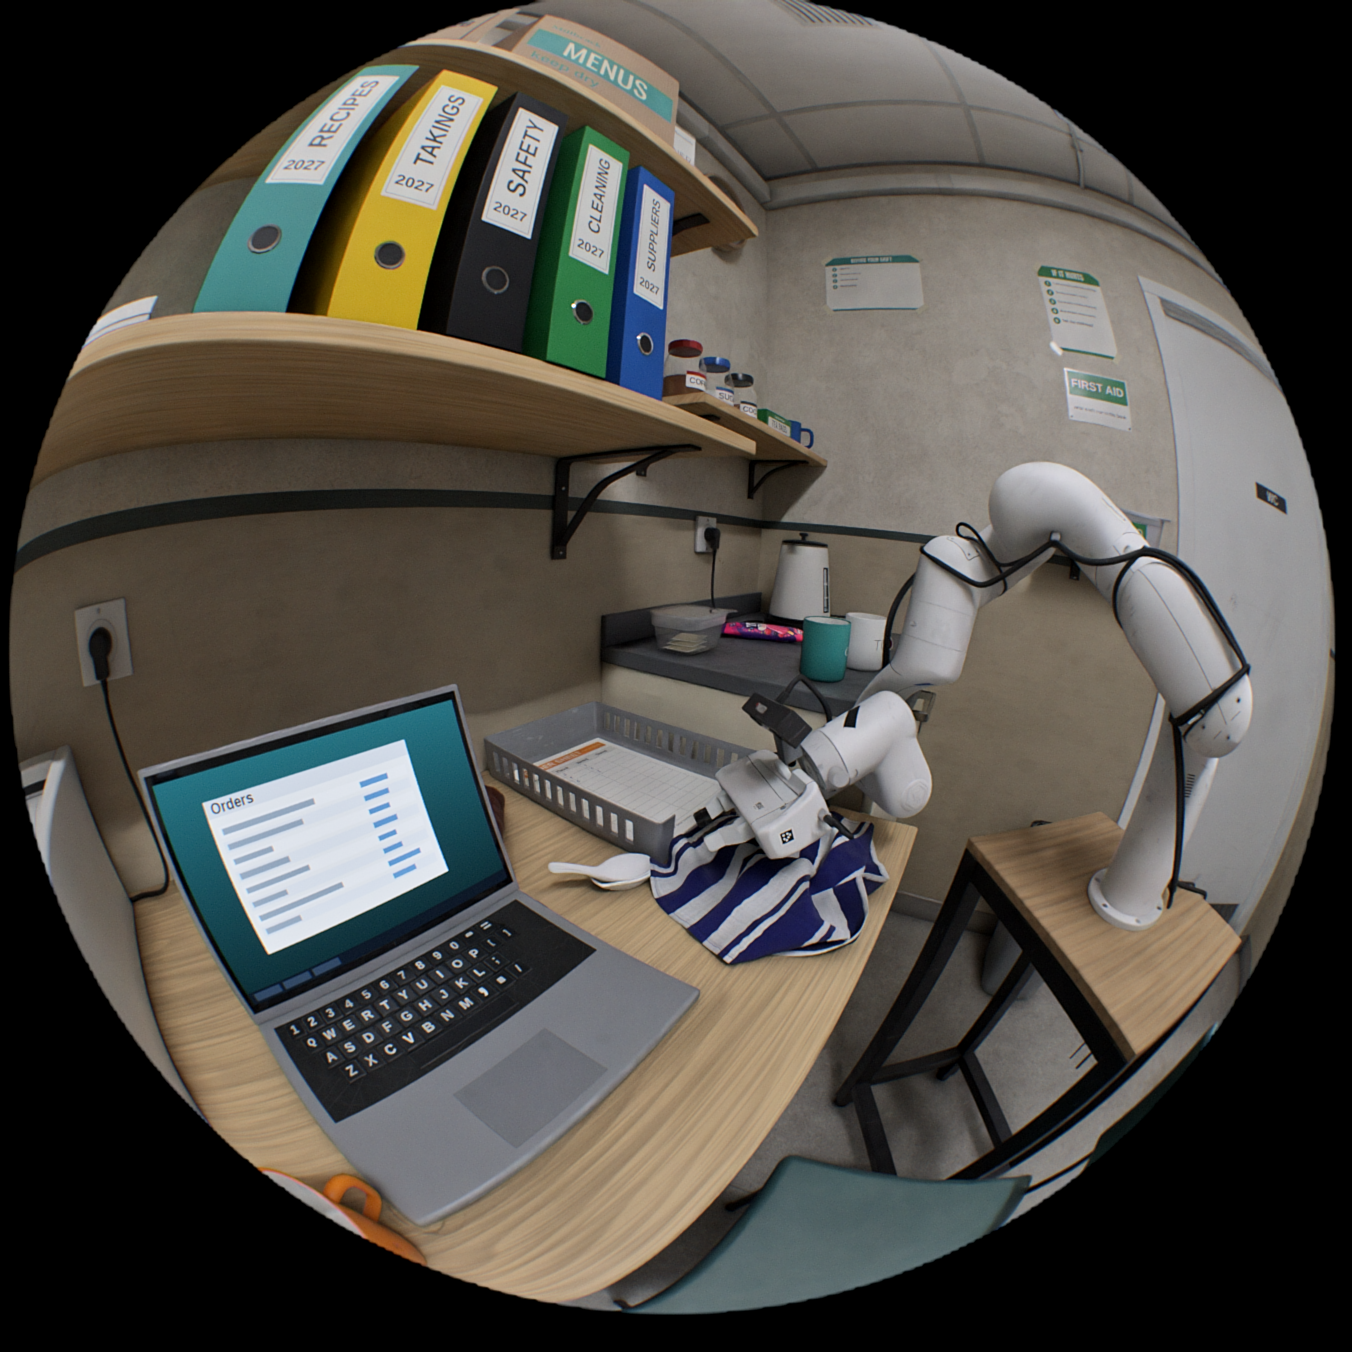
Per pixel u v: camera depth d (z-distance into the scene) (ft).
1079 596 3.080
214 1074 0.374
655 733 2.759
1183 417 2.004
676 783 2.439
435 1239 0.243
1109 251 1.847
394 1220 0.252
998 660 3.608
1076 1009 0.821
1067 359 2.647
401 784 1.250
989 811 3.779
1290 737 1.472
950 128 1.842
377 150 0.577
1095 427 2.672
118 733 0.851
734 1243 0.627
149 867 0.907
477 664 2.339
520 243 0.946
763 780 1.732
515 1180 0.515
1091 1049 0.652
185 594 1.095
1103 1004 0.712
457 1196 0.401
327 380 0.861
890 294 3.434
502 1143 0.588
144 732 0.964
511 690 2.550
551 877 1.671
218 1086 0.341
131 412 0.495
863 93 1.767
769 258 3.990
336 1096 0.551
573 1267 0.271
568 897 1.571
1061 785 3.332
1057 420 2.881
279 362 0.665
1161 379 2.065
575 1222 0.421
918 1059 2.215
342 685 1.741
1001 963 2.931
